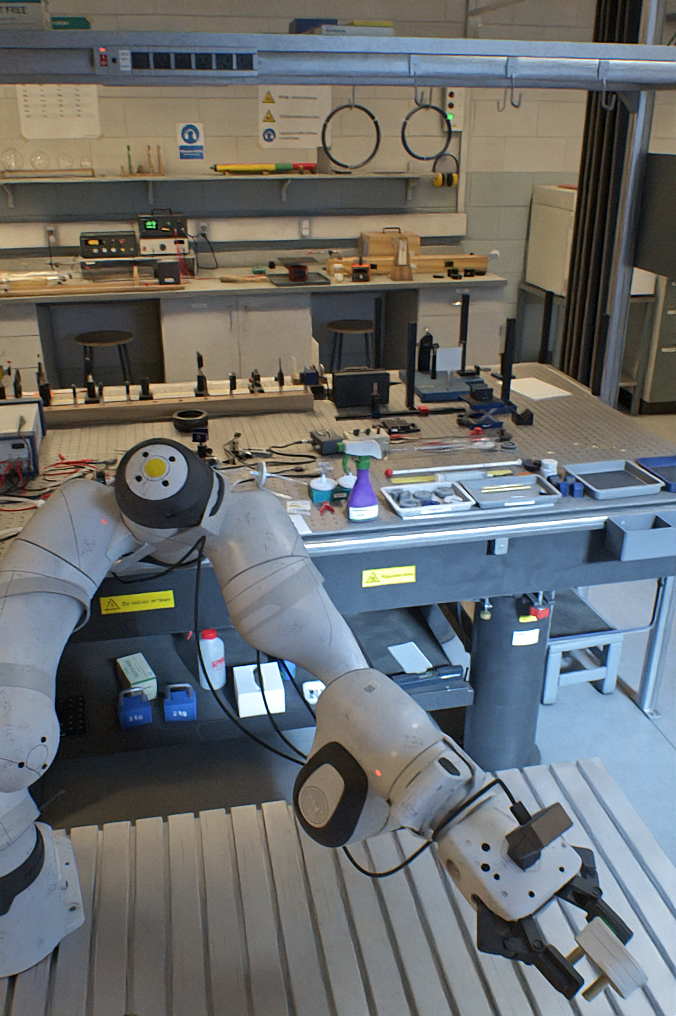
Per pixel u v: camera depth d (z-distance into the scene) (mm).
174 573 1826
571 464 2154
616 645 2746
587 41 5113
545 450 2325
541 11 4990
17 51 1664
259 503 1008
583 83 2409
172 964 1037
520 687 2338
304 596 967
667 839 2251
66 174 4798
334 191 5149
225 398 2590
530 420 2512
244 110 4865
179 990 1005
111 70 1686
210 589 1860
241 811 1271
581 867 815
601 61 1907
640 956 1047
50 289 4349
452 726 2678
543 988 1008
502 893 754
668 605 2592
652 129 5412
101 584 1800
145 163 4864
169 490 946
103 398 2516
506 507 1982
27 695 895
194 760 2531
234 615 974
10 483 2103
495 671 2330
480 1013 979
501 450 2315
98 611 1823
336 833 870
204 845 1211
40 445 2349
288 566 972
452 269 4865
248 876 1161
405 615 2764
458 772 804
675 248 2436
